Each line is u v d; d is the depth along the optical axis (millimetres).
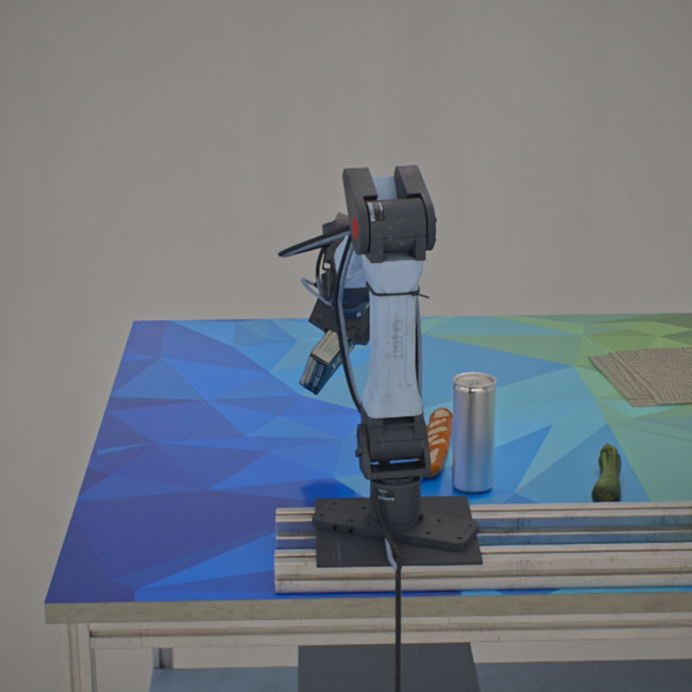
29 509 3313
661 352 2822
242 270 3166
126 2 3011
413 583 1987
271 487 2299
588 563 1985
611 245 3156
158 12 3017
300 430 2508
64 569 2056
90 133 3083
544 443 2450
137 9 3015
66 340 3206
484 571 1993
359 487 2297
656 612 1995
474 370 2769
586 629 2011
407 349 1979
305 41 3035
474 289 3180
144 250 3152
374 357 1994
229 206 3127
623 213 3137
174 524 2182
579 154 3102
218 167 3105
